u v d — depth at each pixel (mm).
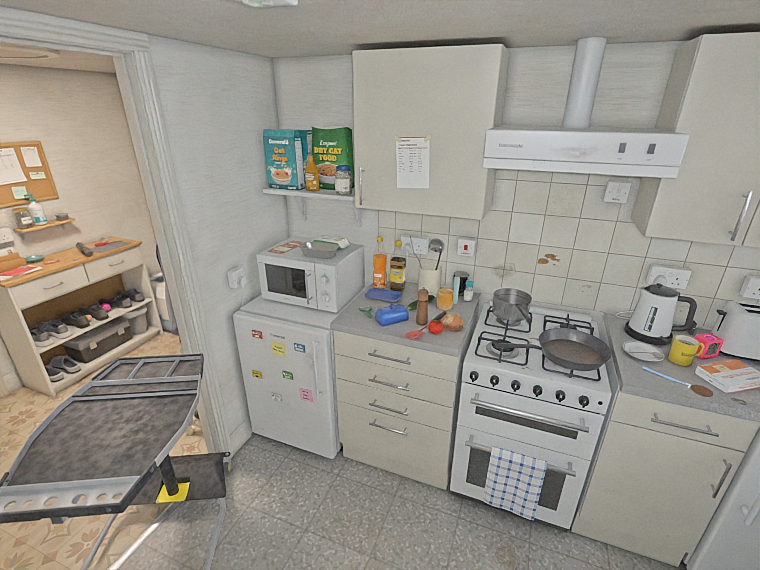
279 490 2054
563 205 1818
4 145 2490
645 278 1810
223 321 2027
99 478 1267
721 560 1557
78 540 1809
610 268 1848
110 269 2921
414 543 1808
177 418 1514
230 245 1988
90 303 3132
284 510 1952
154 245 3615
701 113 1291
